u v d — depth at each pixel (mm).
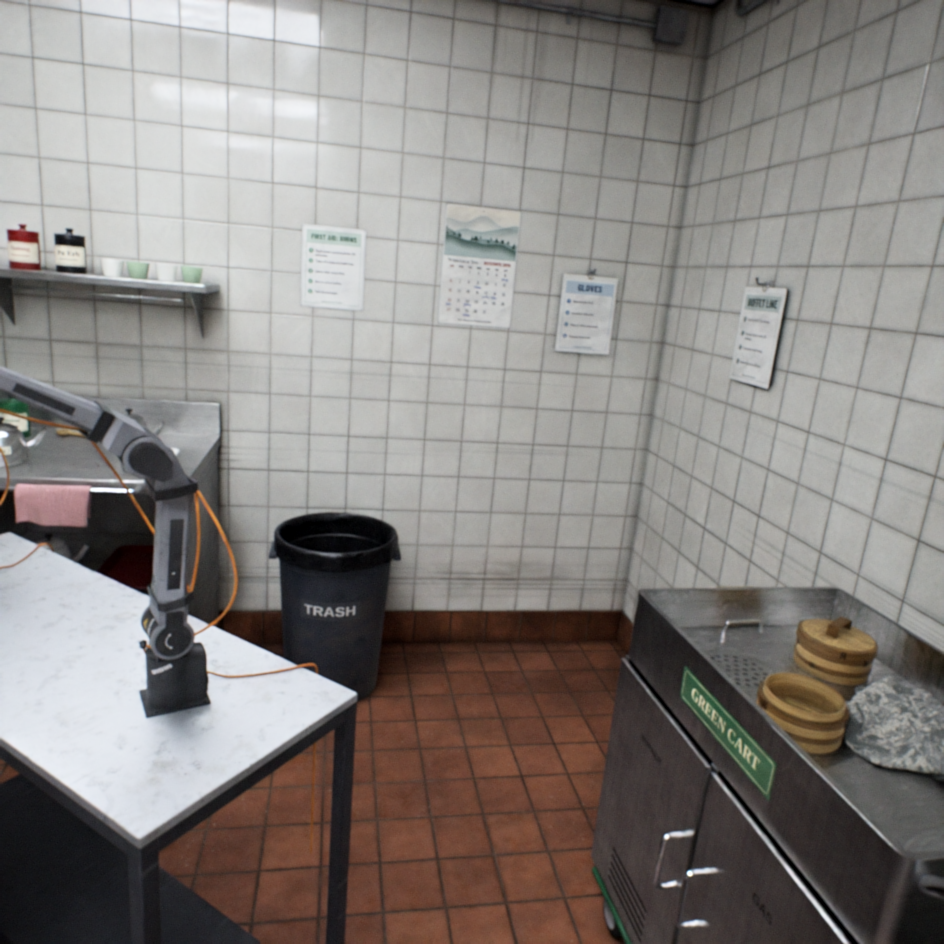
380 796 2193
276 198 2563
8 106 2350
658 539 2936
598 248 2812
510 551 3093
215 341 2656
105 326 2577
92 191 2457
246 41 2419
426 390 2843
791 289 2131
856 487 1836
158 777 959
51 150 2404
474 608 3136
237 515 2843
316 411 2789
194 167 2492
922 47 1678
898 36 1753
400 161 2603
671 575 2812
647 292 2894
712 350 2568
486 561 3086
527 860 1999
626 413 3017
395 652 3034
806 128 2090
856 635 1537
